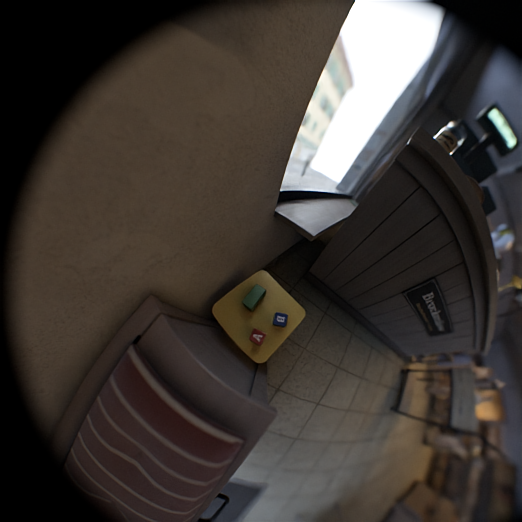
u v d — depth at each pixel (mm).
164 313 96
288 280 748
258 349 276
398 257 368
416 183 151
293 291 730
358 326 844
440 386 857
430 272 310
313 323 696
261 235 385
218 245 226
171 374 62
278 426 310
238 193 162
